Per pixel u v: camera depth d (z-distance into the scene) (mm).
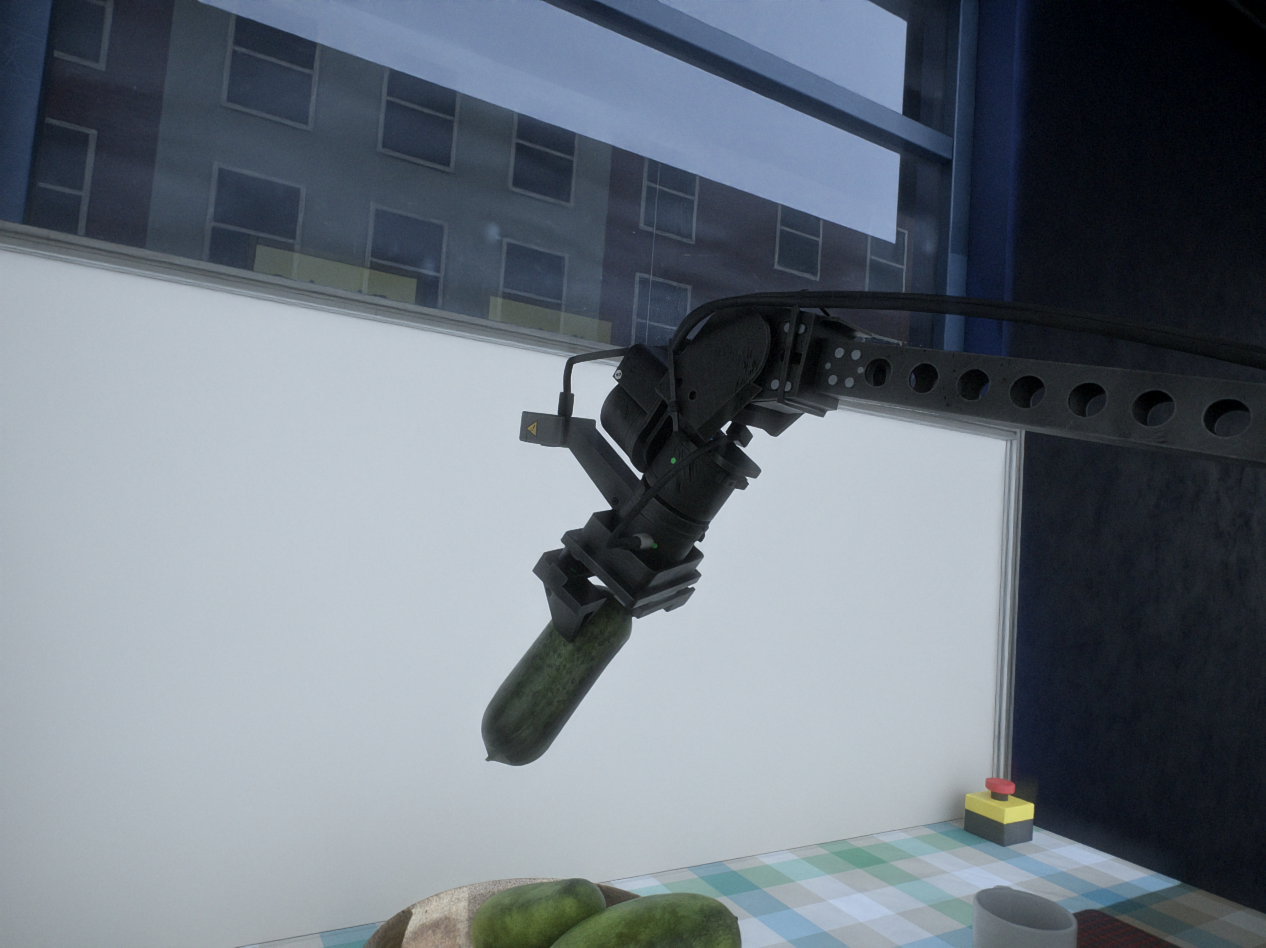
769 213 1344
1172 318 1783
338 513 799
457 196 1071
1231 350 325
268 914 758
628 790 958
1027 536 1500
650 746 975
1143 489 1706
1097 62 1656
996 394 401
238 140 938
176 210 904
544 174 1136
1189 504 1801
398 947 589
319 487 790
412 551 835
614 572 533
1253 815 1917
